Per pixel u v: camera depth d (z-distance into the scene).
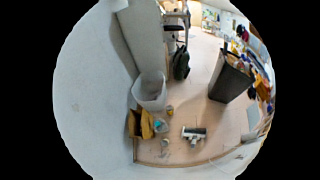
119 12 0.203
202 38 1.692
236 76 0.329
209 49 1.289
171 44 1.004
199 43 1.457
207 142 0.509
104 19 0.151
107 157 0.202
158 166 0.410
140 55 0.599
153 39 0.471
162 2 1.971
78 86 0.145
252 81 0.241
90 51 0.177
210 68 0.968
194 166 0.355
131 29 0.372
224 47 0.376
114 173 0.145
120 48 0.426
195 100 0.749
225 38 1.753
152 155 0.511
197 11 1.986
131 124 0.460
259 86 0.478
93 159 0.099
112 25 0.251
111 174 0.118
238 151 0.232
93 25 0.106
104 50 0.276
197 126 0.612
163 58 0.634
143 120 0.465
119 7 0.185
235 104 0.631
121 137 0.405
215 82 0.538
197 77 0.900
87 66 0.185
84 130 0.141
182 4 1.933
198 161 0.418
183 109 0.719
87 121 0.176
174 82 0.896
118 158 0.284
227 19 1.389
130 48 0.524
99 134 0.227
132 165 0.357
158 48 0.545
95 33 0.156
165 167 0.395
